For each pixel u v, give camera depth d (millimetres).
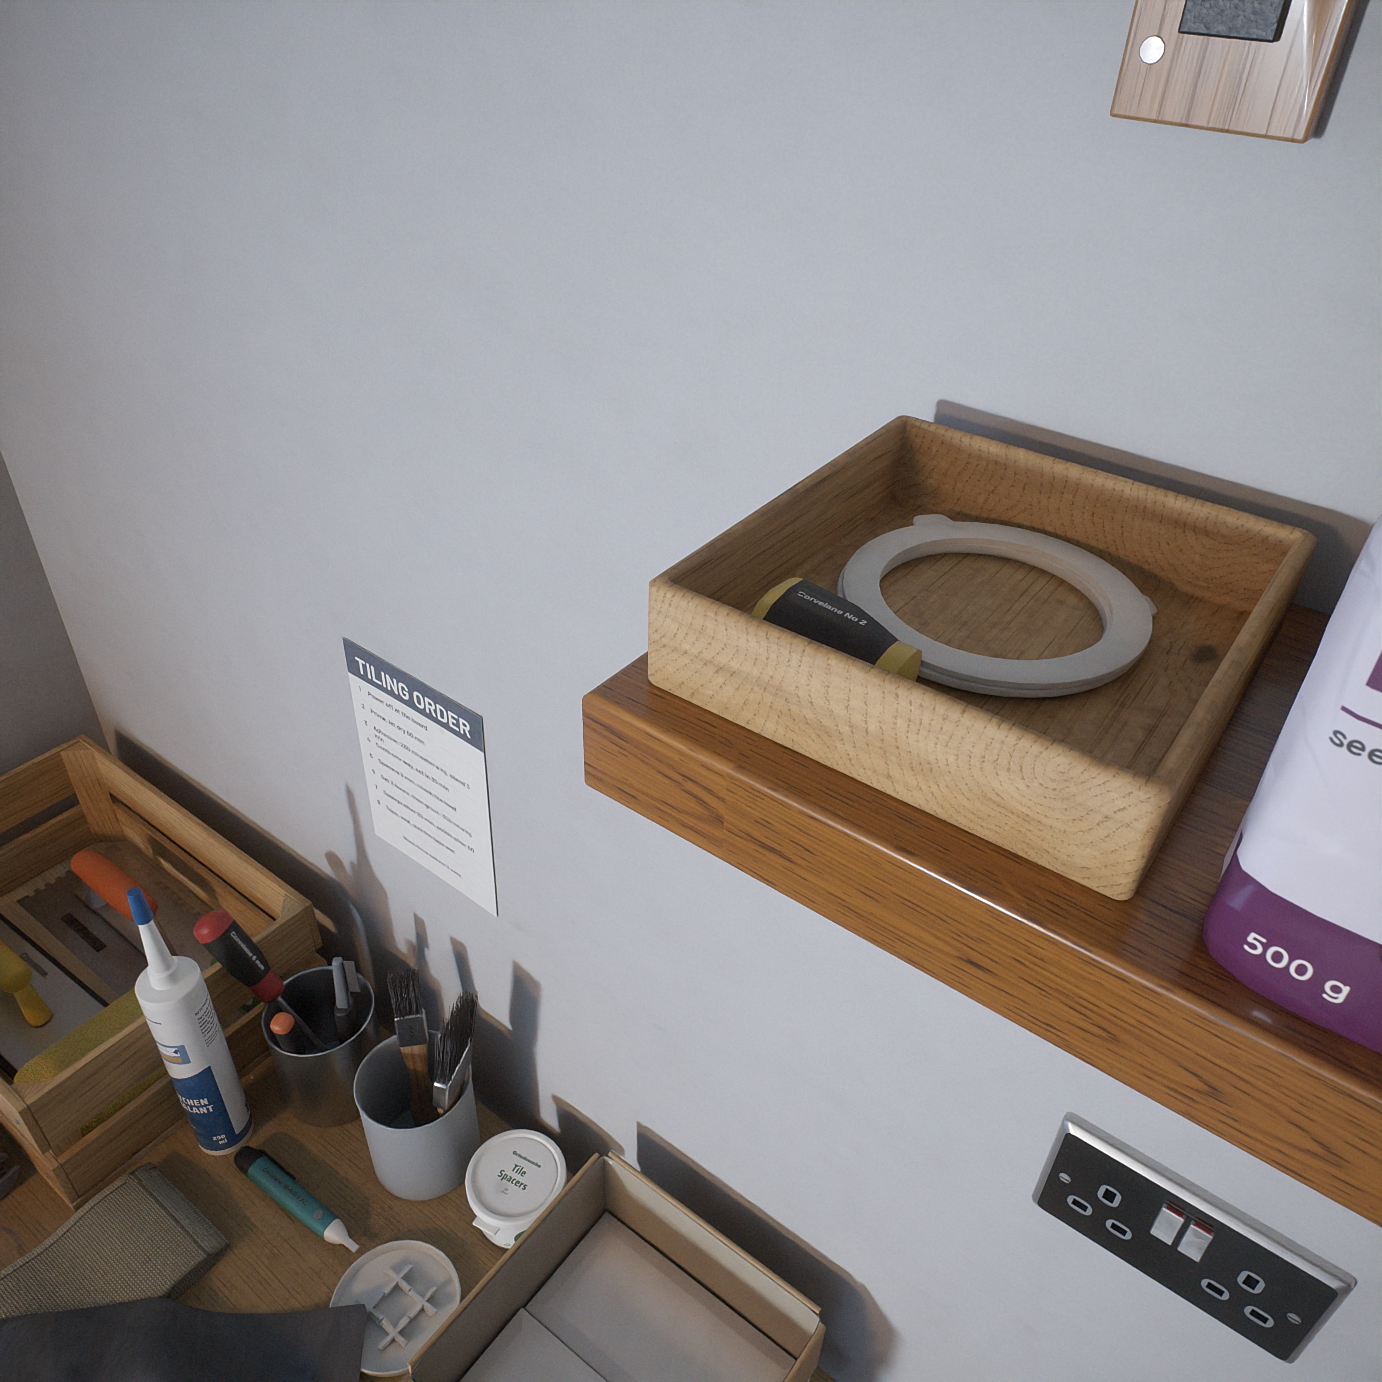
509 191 541
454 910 953
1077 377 415
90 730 1291
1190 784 301
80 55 705
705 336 510
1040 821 286
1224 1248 567
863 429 482
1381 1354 548
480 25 506
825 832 310
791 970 697
